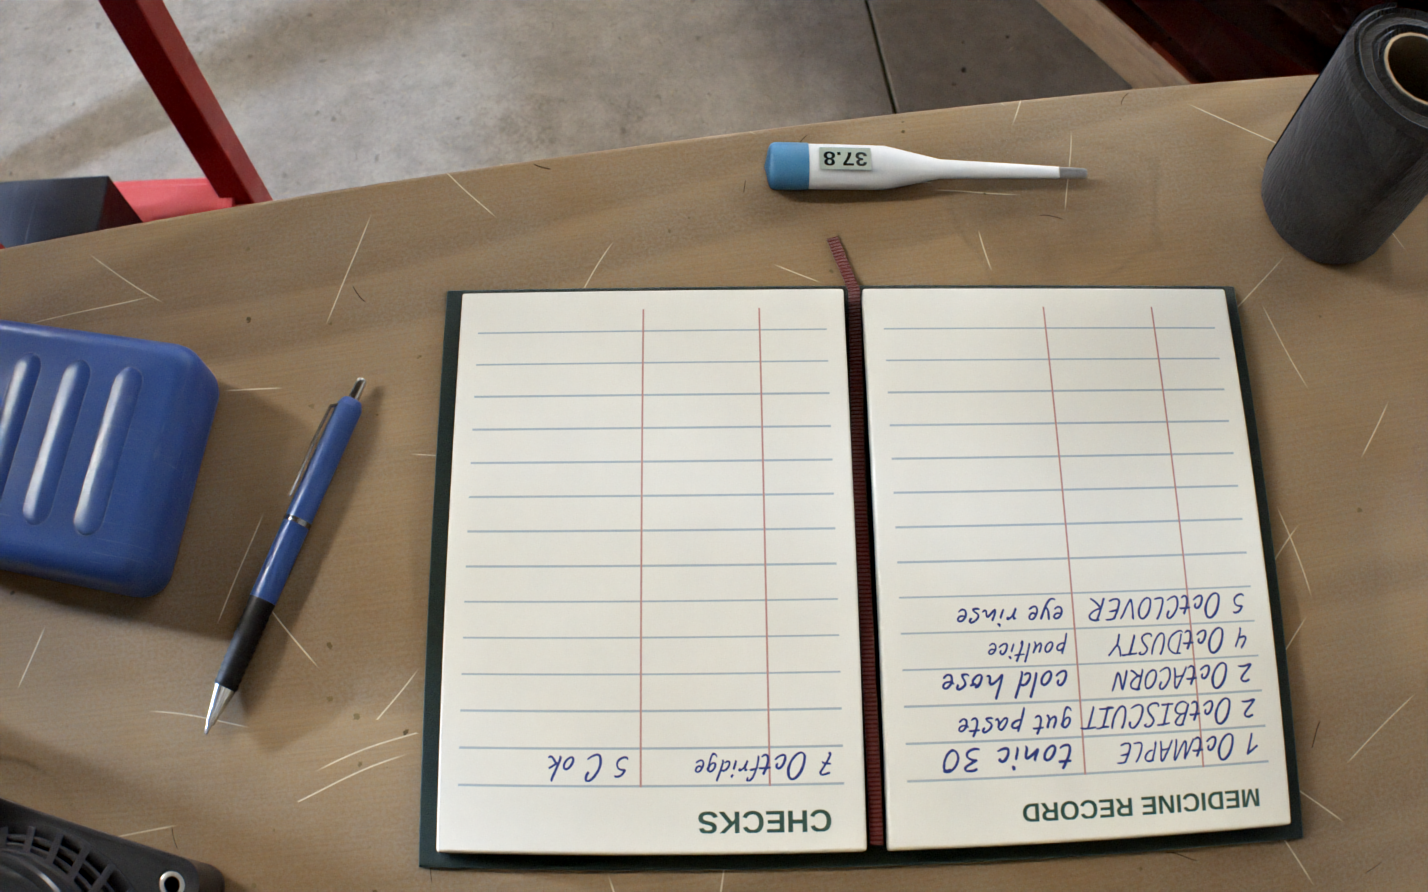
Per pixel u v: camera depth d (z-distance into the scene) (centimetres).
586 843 43.8
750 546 47.5
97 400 46.8
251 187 131.5
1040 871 44.3
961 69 162.4
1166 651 46.1
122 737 45.8
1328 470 49.4
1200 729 45.1
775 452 48.7
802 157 52.7
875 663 46.7
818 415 49.2
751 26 164.7
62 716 46.0
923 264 52.5
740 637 46.3
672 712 45.4
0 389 46.9
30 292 52.1
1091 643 46.2
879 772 44.9
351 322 51.6
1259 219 53.3
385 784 45.4
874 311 50.7
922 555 47.3
